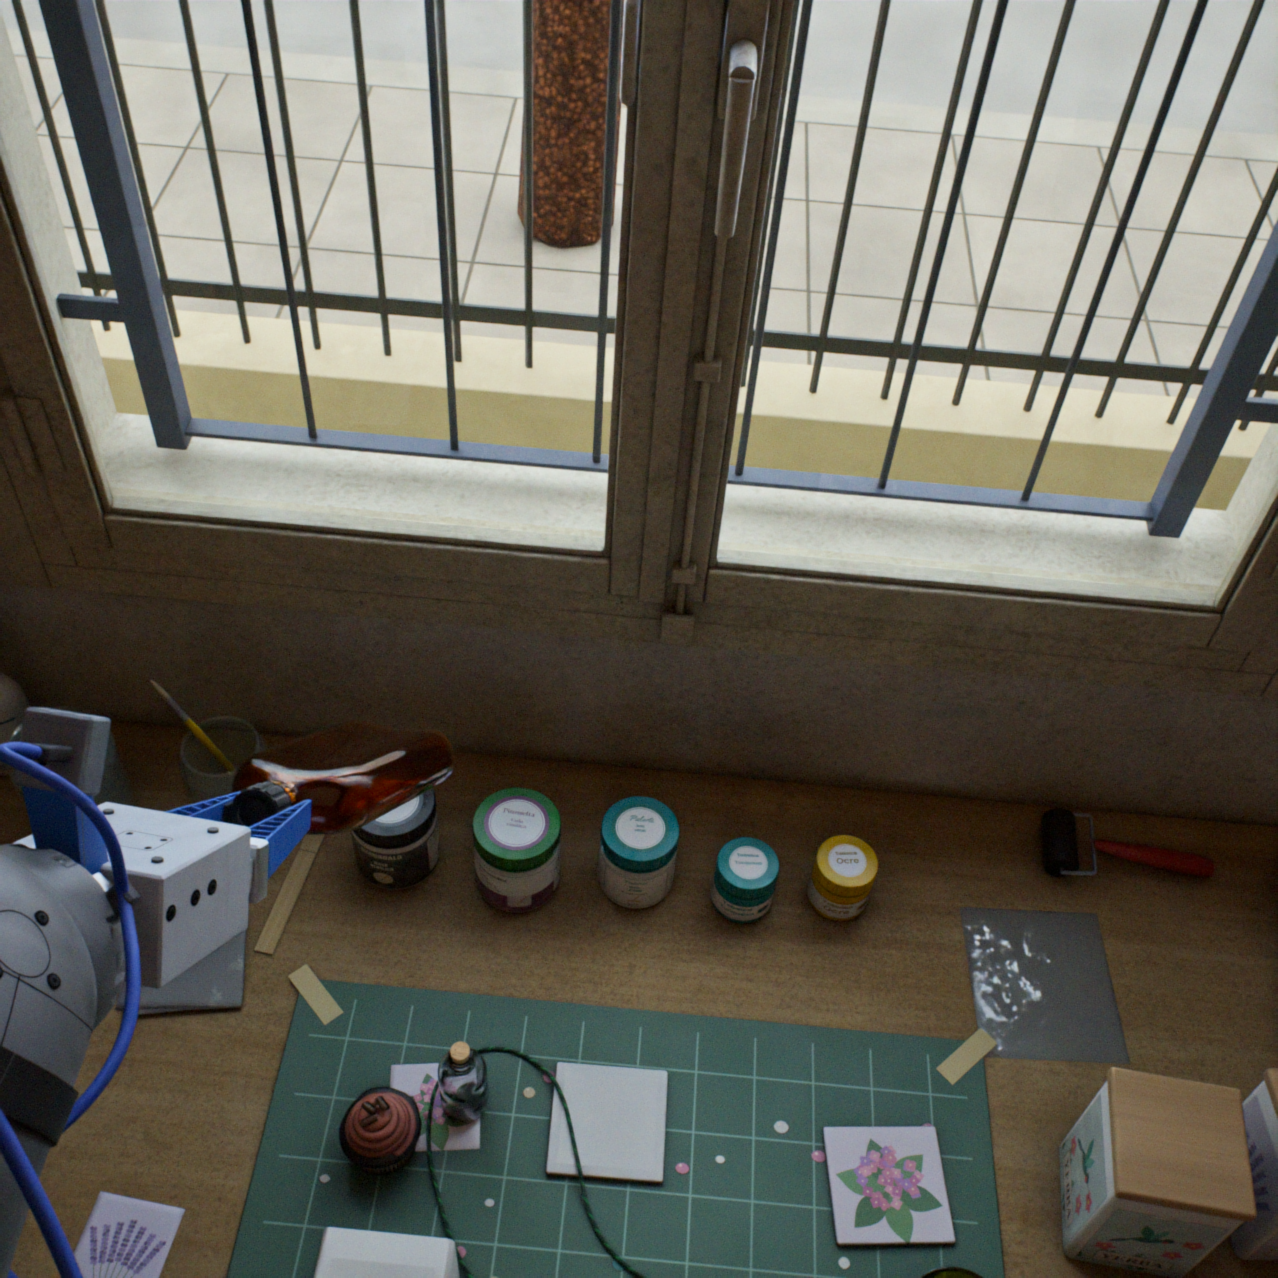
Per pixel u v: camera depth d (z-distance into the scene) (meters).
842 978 1.271
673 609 1.241
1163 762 1.368
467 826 1.359
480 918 1.293
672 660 1.311
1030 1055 1.230
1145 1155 1.025
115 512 1.202
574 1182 1.135
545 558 1.195
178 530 1.204
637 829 1.264
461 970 1.258
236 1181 1.126
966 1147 1.170
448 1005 1.232
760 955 1.282
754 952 1.284
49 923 0.531
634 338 1.016
